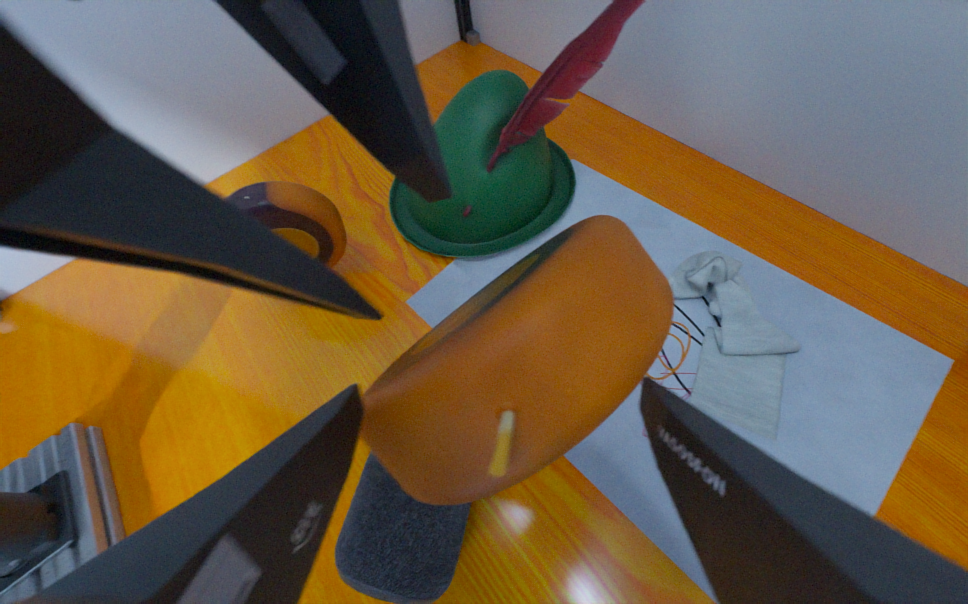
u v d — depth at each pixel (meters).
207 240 0.058
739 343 0.344
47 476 0.343
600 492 0.311
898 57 0.302
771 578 0.059
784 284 0.382
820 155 0.386
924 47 0.289
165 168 0.053
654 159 0.491
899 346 0.340
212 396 0.397
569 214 0.462
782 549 0.056
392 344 0.402
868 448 0.304
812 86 0.356
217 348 0.426
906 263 0.378
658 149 0.499
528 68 0.629
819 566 0.050
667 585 0.276
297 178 0.558
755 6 0.352
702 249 0.414
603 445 0.328
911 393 0.320
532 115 0.380
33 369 0.442
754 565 0.062
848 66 0.328
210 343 0.430
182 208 0.055
